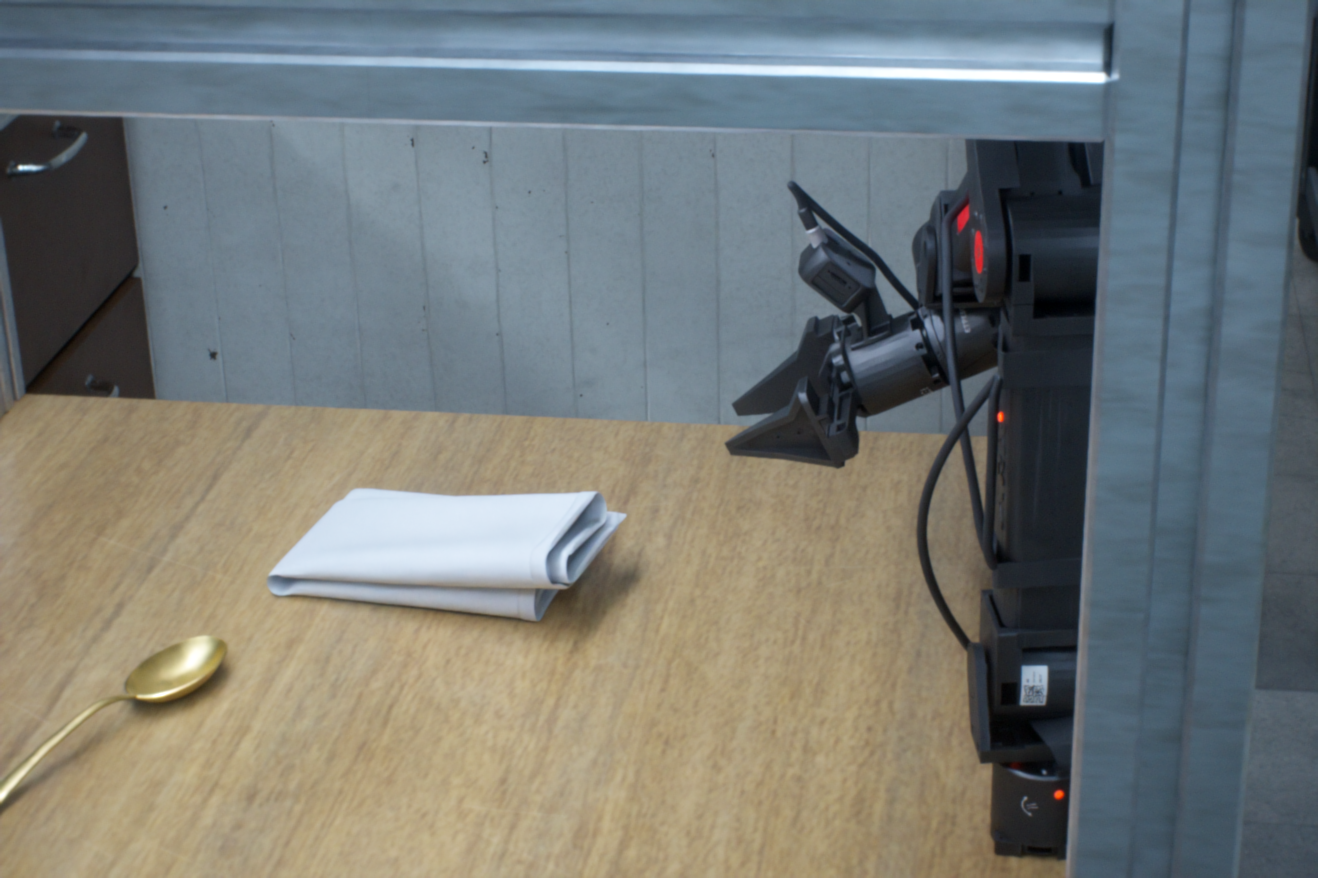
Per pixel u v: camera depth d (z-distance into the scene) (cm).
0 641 179.9
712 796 159.8
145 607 183.9
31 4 56.5
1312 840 287.8
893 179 280.6
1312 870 282.6
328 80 56.0
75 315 278.9
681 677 173.1
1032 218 139.8
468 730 167.6
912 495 197.0
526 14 54.8
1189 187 55.0
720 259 287.7
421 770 163.4
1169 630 59.6
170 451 207.6
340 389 302.1
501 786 161.5
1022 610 148.4
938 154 278.6
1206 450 56.6
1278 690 317.1
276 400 304.0
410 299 295.7
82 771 164.3
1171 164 53.9
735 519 194.1
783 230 285.1
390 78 55.8
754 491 198.3
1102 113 53.6
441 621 180.9
